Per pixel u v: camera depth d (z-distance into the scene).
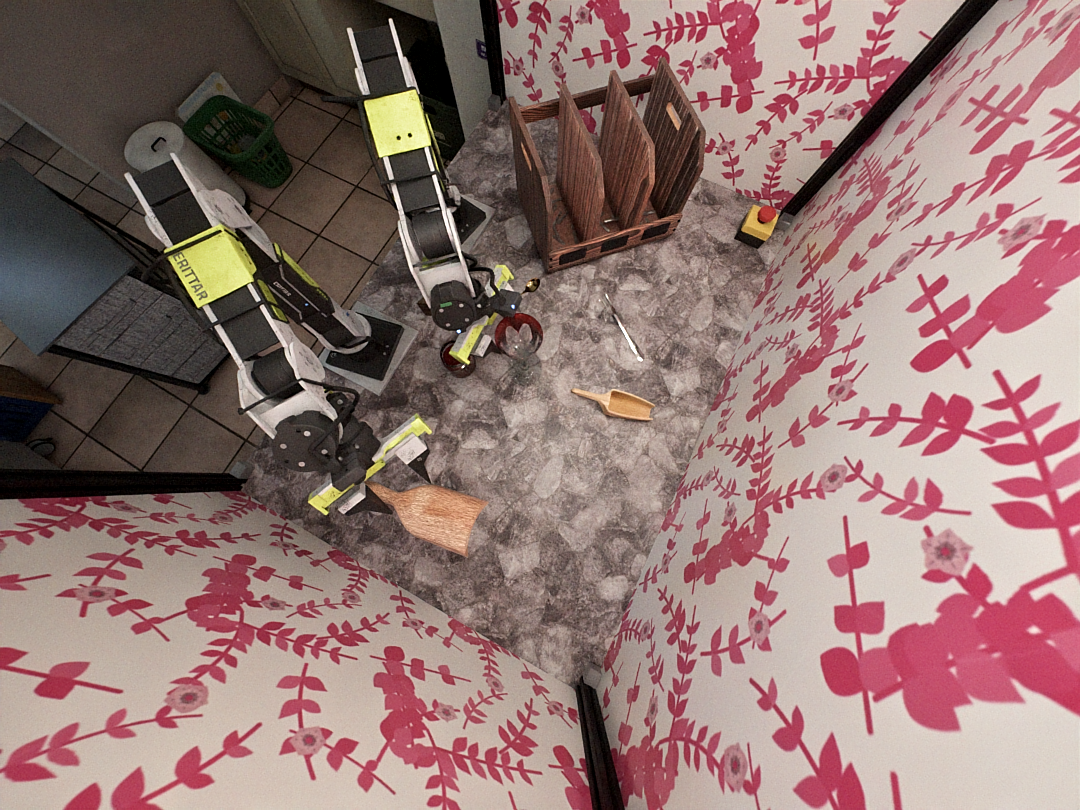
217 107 1.668
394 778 0.352
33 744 0.242
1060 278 0.248
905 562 0.260
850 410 0.388
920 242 0.406
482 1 0.785
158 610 0.396
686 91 0.783
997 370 0.261
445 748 0.416
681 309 0.864
